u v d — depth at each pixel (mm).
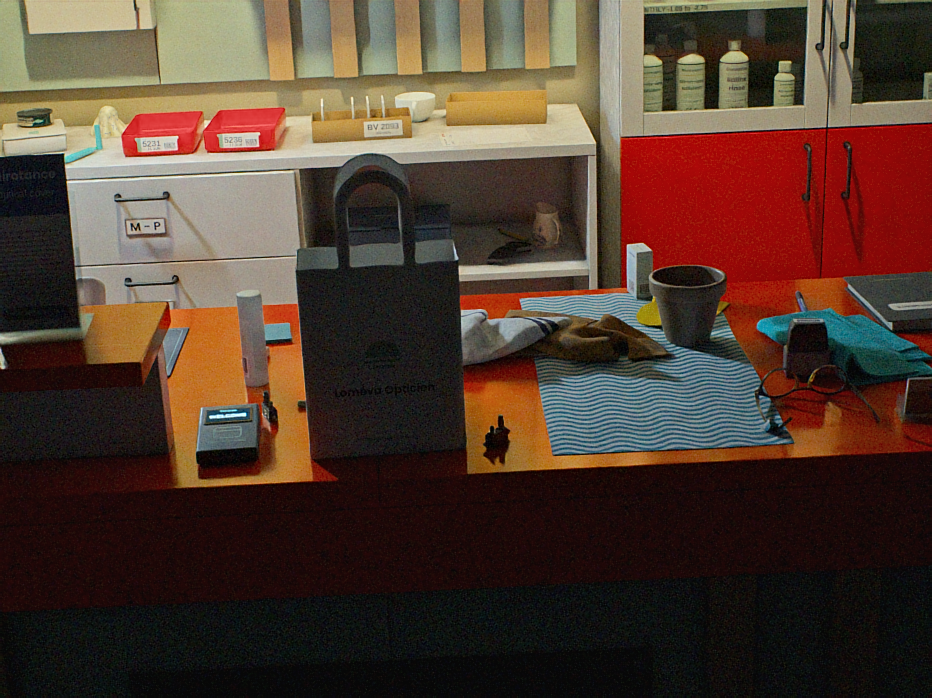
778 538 1932
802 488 1908
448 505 1902
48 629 1970
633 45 3483
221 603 1965
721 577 1951
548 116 3809
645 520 1917
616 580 1946
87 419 1959
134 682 1995
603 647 2005
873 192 3622
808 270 3685
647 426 1999
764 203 3623
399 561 1927
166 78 3874
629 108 3534
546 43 3848
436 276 1873
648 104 3594
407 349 1903
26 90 3895
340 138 3631
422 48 3867
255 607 1968
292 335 2384
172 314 2501
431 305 1886
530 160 3983
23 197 1840
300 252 1943
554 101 3947
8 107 3909
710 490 1905
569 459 1916
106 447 1974
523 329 2241
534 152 3523
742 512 1917
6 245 1847
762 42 3896
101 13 3735
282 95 3920
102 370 1772
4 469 1955
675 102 3808
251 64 3868
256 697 2008
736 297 2468
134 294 3594
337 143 3622
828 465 1898
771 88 3924
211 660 1994
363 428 1935
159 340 1892
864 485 1909
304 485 1886
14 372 1769
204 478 1906
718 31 3883
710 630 1978
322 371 1904
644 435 1973
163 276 3581
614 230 3761
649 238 3645
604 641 2002
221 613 1970
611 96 3689
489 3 3833
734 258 3669
